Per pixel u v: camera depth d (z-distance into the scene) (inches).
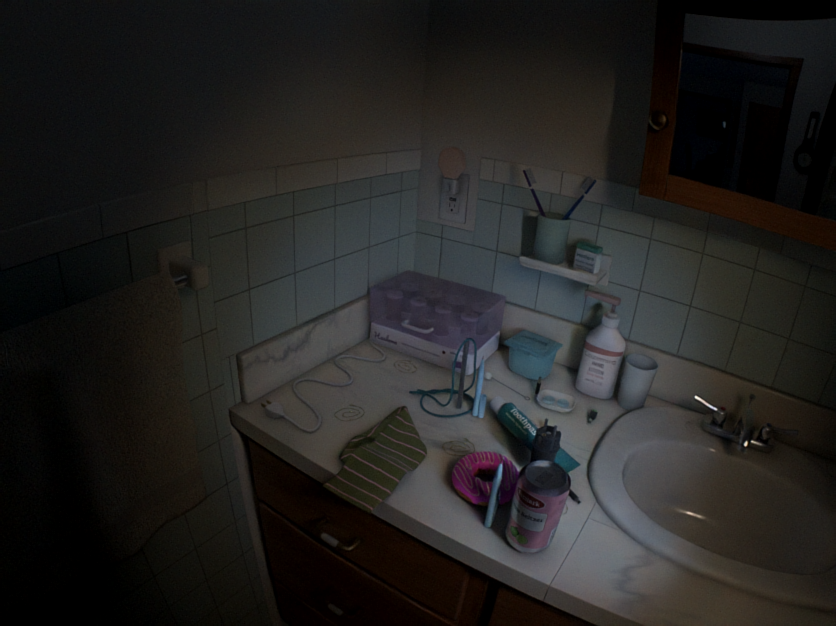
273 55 28.93
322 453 31.50
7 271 19.37
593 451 32.69
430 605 30.12
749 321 32.89
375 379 39.83
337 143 36.45
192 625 36.67
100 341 21.78
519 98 38.27
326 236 38.37
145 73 22.42
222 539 37.66
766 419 33.38
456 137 42.78
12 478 18.51
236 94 27.85
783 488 28.44
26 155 18.66
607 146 35.58
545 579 23.19
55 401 19.97
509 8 35.67
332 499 32.07
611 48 32.47
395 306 42.40
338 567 35.01
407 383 39.56
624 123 34.15
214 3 23.96
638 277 37.40
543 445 27.99
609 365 37.16
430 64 41.61
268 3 26.93
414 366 41.85
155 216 25.84
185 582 35.03
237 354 34.23
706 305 34.70
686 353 36.79
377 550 31.19
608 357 36.96
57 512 21.42
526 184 40.27
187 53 24.01
